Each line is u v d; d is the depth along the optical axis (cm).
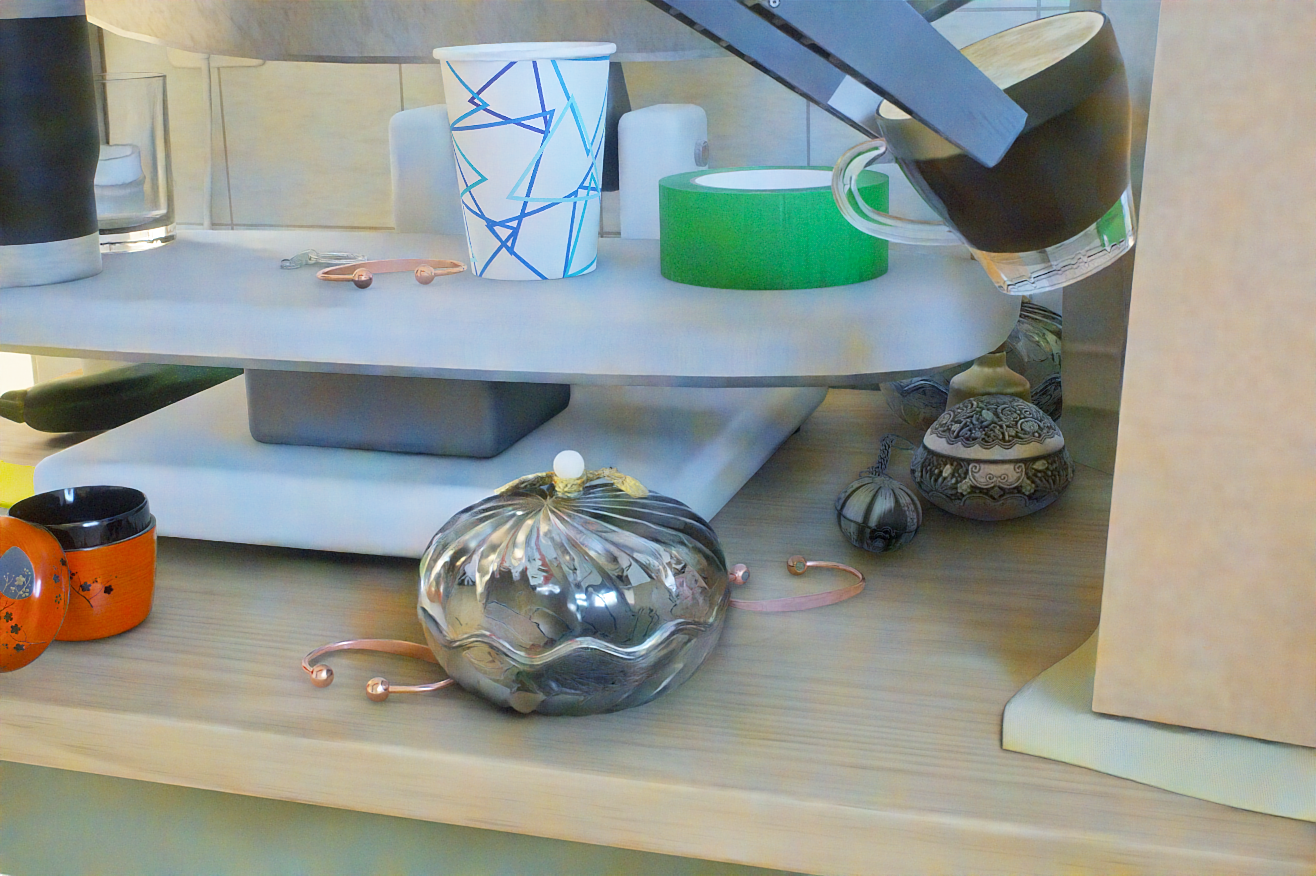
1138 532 64.5
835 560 85.2
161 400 113.2
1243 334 62.3
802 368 73.5
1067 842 58.3
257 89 129.3
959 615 77.7
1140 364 63.8
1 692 72.0
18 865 78.9
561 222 84.9
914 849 60.1
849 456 102.9
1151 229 63.1
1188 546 63.9
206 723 68.7
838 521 86.0
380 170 127.9
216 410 97.1
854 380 75.3
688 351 73.7
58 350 84.2
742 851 62.3
